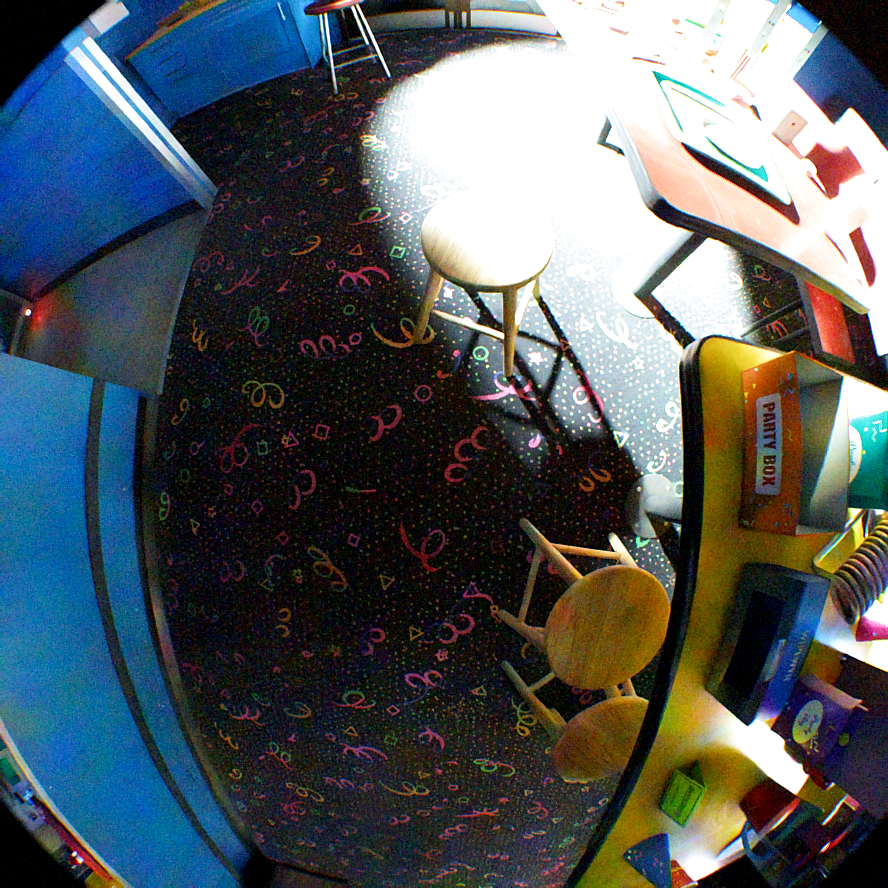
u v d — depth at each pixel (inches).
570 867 37.18
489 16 43.00
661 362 42.72
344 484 42.95
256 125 47.79
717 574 13.03
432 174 45.15
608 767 23.22
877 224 12.13
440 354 43.46
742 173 13.34
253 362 44.16
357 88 47.51
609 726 23.63
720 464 13.30
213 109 49.59
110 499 34.70
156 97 36.84
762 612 12.47
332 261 44.64
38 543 20.27
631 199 44.22
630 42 15.06
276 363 44.03
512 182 44.73
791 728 10.21
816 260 13.68
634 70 14.98
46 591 20.05
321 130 46.72
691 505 13.88
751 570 12.25
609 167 44.68
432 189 44.95
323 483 43.03
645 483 41.73
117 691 27.15
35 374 19.87
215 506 43.28
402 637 41.79
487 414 42.94
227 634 42.28
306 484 43.08
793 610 8.76
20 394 17.79
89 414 30.13
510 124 45.63
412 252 44.35
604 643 24.20
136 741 26.15
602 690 40.54
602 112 36.89
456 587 41.98
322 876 37.27
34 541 19.64
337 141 46.31
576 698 40.61
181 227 46.47
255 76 46.67
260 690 41.70
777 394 10.79
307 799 40.20
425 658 41.56
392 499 42.72
